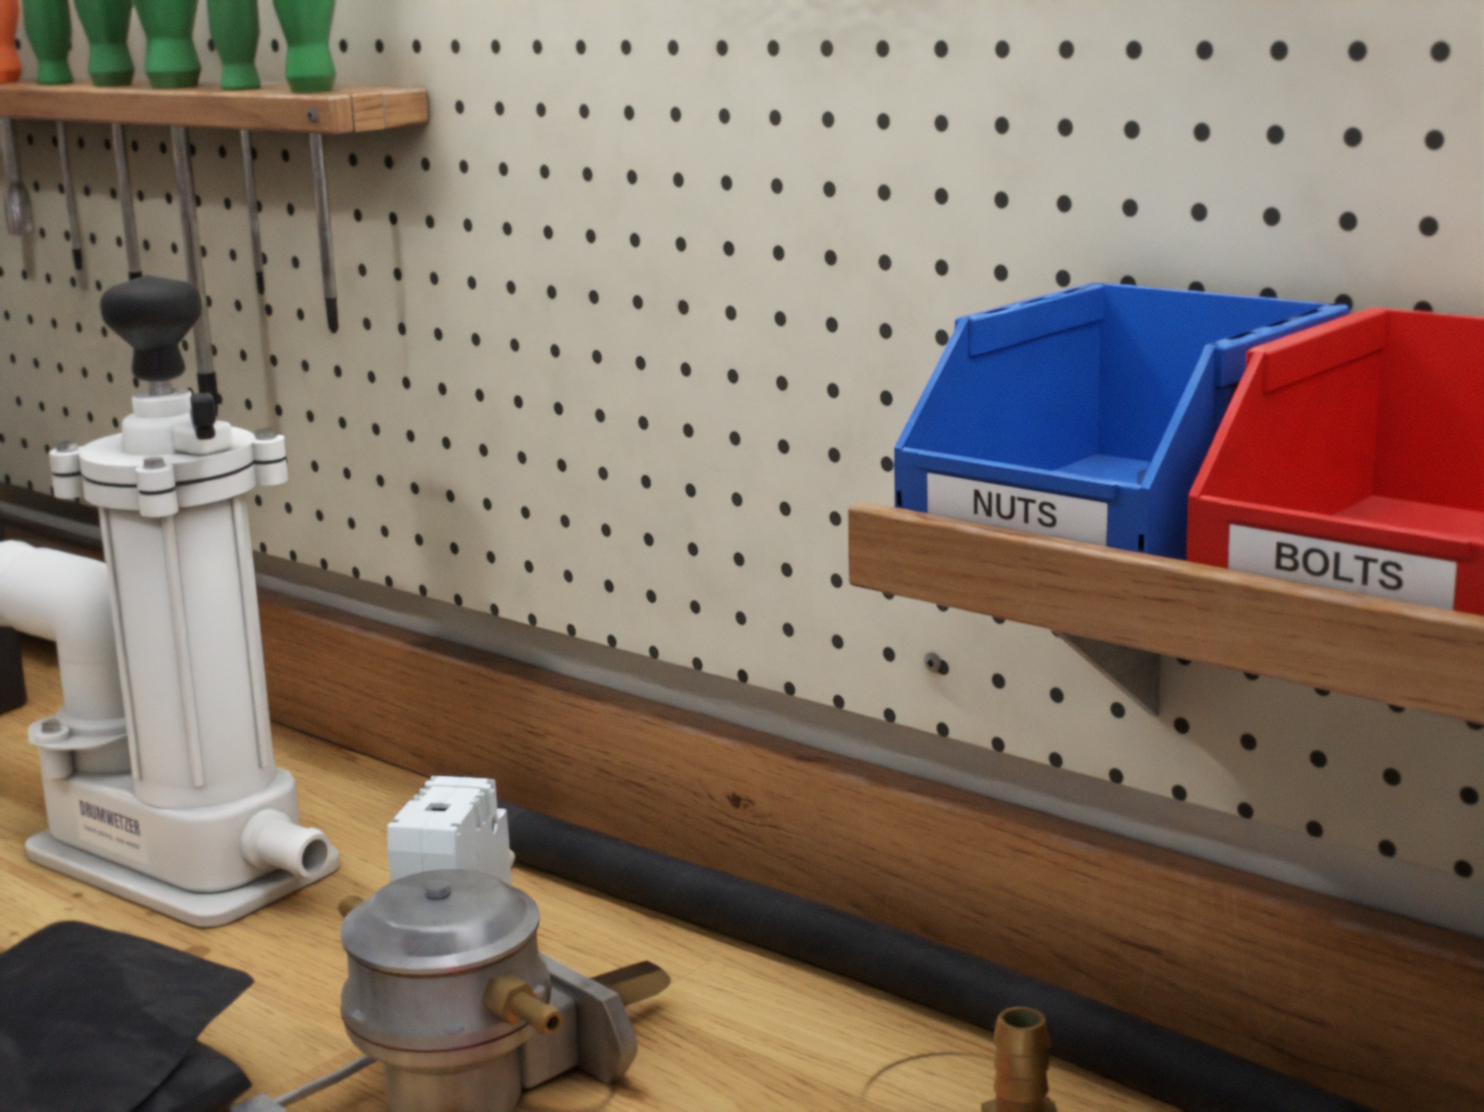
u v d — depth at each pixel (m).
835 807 0.824
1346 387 0.593
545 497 0.889
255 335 1.004
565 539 0.887
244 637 0.861
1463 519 0.593
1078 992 0.763
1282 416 0.564
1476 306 0.595
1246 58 0.624
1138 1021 0.712
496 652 0.976
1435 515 0.598
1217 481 0.541
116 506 0.823
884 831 0.809
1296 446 0.574
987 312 0.622
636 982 0.762
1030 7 0.670
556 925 0.848
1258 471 0.558
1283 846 0.711
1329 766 0.664
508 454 0.899
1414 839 0.650
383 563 0.979
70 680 0.902
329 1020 0.777
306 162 0.944
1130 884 0.735
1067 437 0.667
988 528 0.570
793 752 0.840
